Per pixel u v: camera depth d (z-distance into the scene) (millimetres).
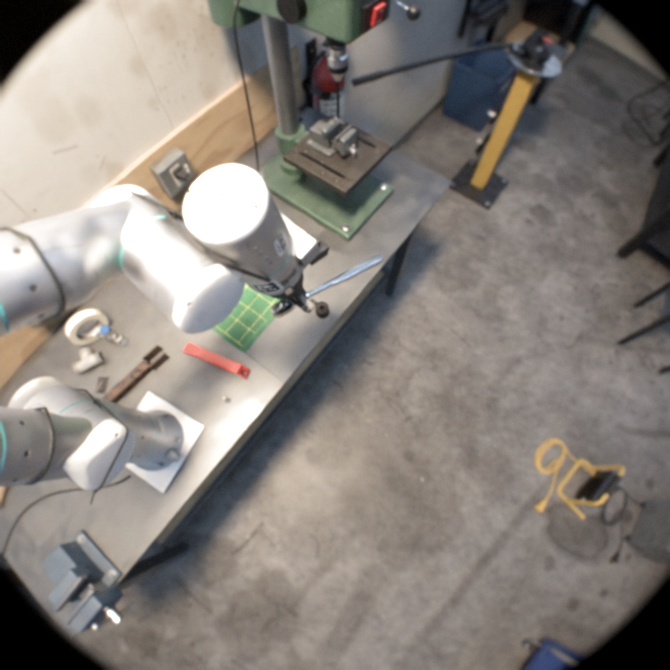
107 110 809
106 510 858
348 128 952
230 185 382
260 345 1020
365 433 1796
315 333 1033
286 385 1672
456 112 2535
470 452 1759
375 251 1132
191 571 1564
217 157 1197
